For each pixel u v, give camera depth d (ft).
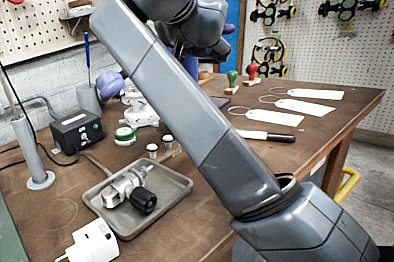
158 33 1.396
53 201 1.617
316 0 5.434
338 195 2.826
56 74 2.708
